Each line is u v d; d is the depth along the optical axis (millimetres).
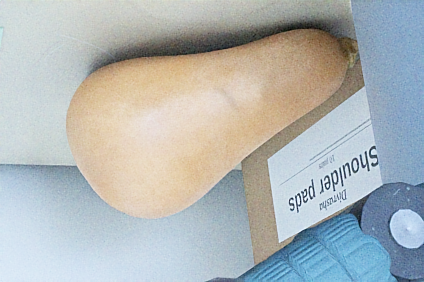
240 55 346
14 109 406
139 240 519
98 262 504
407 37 243
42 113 414
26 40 340
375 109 258
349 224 142
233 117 340
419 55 239
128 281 508
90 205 514
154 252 520
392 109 247
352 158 396
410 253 142
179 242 529
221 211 549
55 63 363
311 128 432
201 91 338
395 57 246
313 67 342
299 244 139
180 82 339
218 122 339
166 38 352
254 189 492
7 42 340
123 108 333
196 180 344
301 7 340
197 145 337
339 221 142
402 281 142
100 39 346
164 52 365
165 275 518
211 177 349
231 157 349
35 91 388
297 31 350
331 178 413
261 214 483
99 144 334
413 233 143
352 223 142
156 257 520
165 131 332
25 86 382
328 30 362
